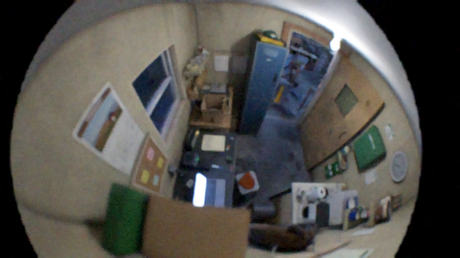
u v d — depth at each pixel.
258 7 0.795
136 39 0.418
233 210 0.365
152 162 0.879
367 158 0.736
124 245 0.239
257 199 2.041
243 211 0.362
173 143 1.280
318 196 0.971
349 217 0.578
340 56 0.912
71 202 0.230
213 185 1.403
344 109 1.258
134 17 0.304
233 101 2.395
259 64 1.234
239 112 2.412
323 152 1.719
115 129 0.485
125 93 0.505
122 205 0.270
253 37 1.160
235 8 0.872
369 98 0.621
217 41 1.368
